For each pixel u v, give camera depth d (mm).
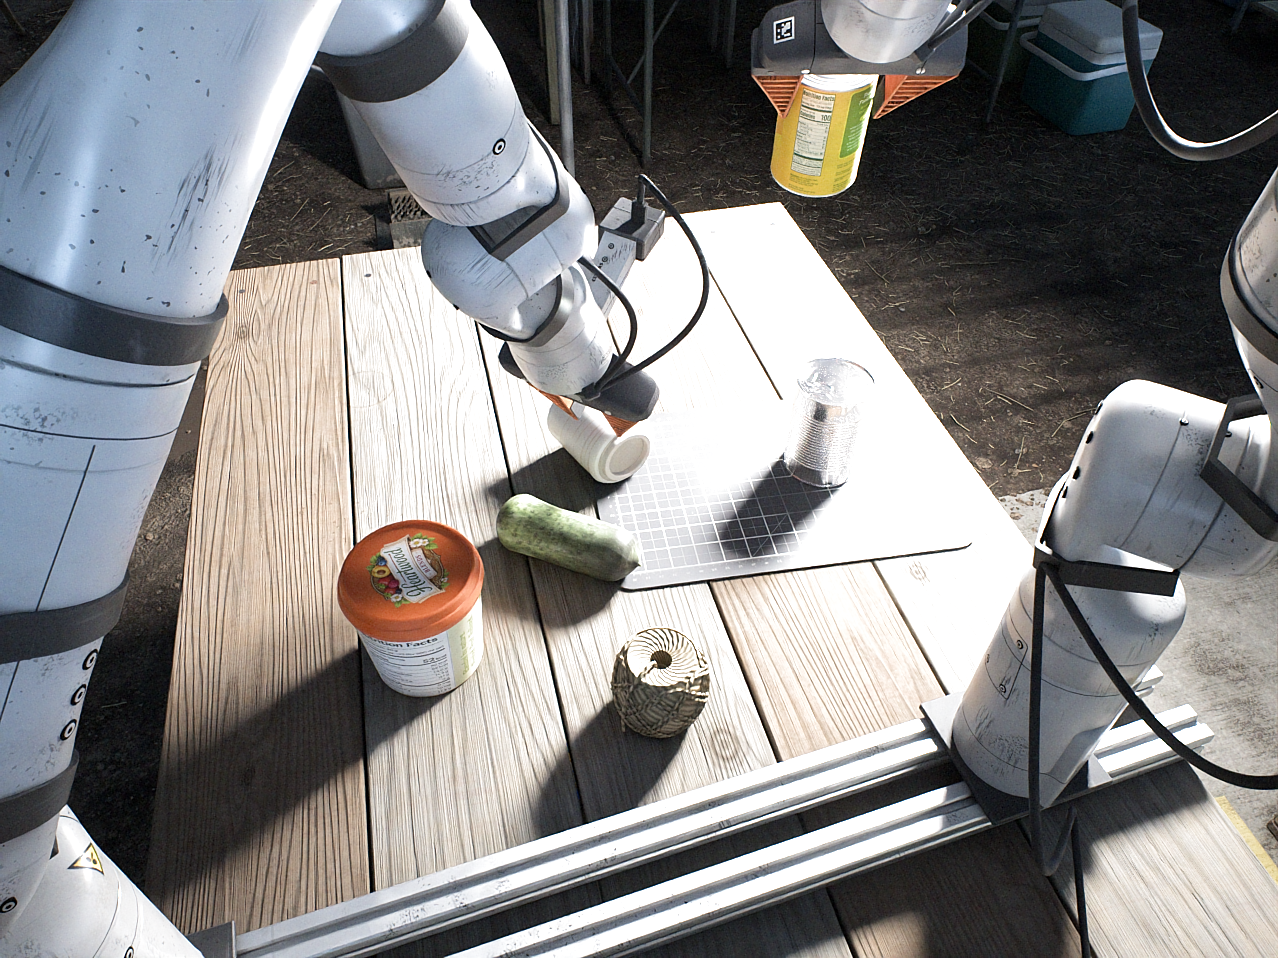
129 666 1731
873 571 871
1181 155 323
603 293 727
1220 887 666
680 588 855
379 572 723
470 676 787
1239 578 477
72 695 335
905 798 712
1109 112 3304
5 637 291
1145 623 537
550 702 770
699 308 678
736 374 1079
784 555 881
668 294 1195
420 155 417
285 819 698
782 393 1055
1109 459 476
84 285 259
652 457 975
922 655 806
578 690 778
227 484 948
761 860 647
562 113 2715
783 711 765
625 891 661
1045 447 2171
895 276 2682
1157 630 537
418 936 632
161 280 273
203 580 859
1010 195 3028
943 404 2278
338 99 2799
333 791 714
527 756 735
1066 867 675
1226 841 689
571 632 820
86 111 241
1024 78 3670
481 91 402
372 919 623
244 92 265
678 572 865
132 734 1632
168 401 300
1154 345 2455
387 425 1013
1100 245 2811
